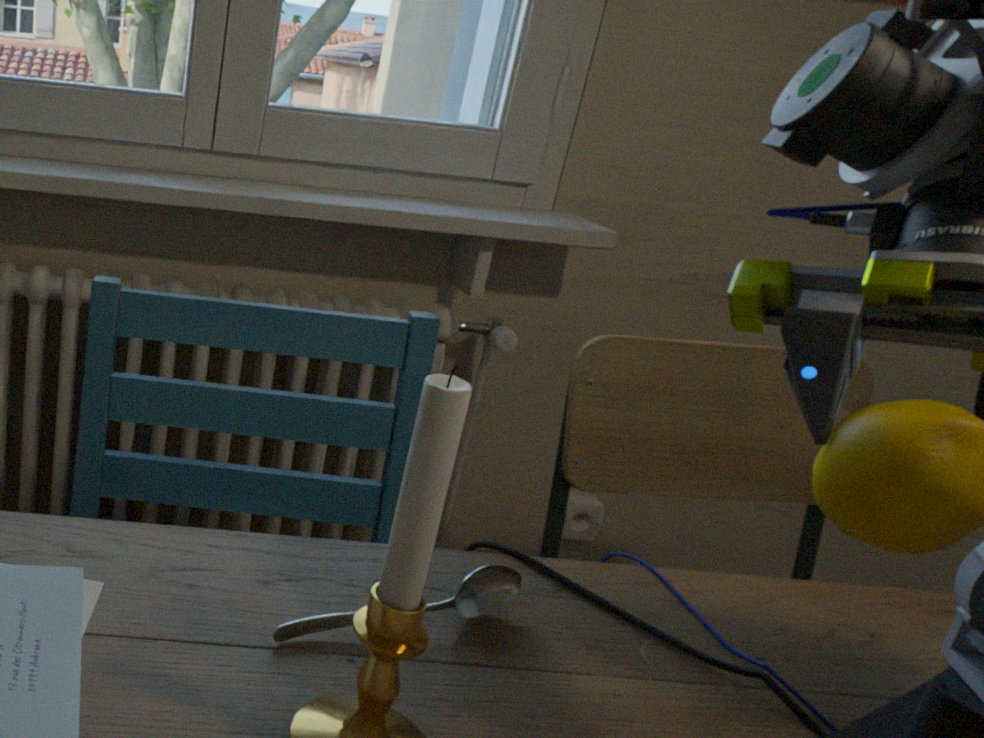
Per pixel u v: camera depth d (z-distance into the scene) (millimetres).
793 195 1508
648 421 1054
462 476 1697
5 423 1560
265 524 1636
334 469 1625
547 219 1418
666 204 1512
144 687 517
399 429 1037
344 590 632
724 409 1061
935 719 489
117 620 573
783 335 386
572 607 642
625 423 1052
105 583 610
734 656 606
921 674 608
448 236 1529
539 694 547
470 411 1555
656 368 1043
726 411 1062
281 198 1346
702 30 1413
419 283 1559
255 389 1051
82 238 1527
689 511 1727
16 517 679
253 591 619
